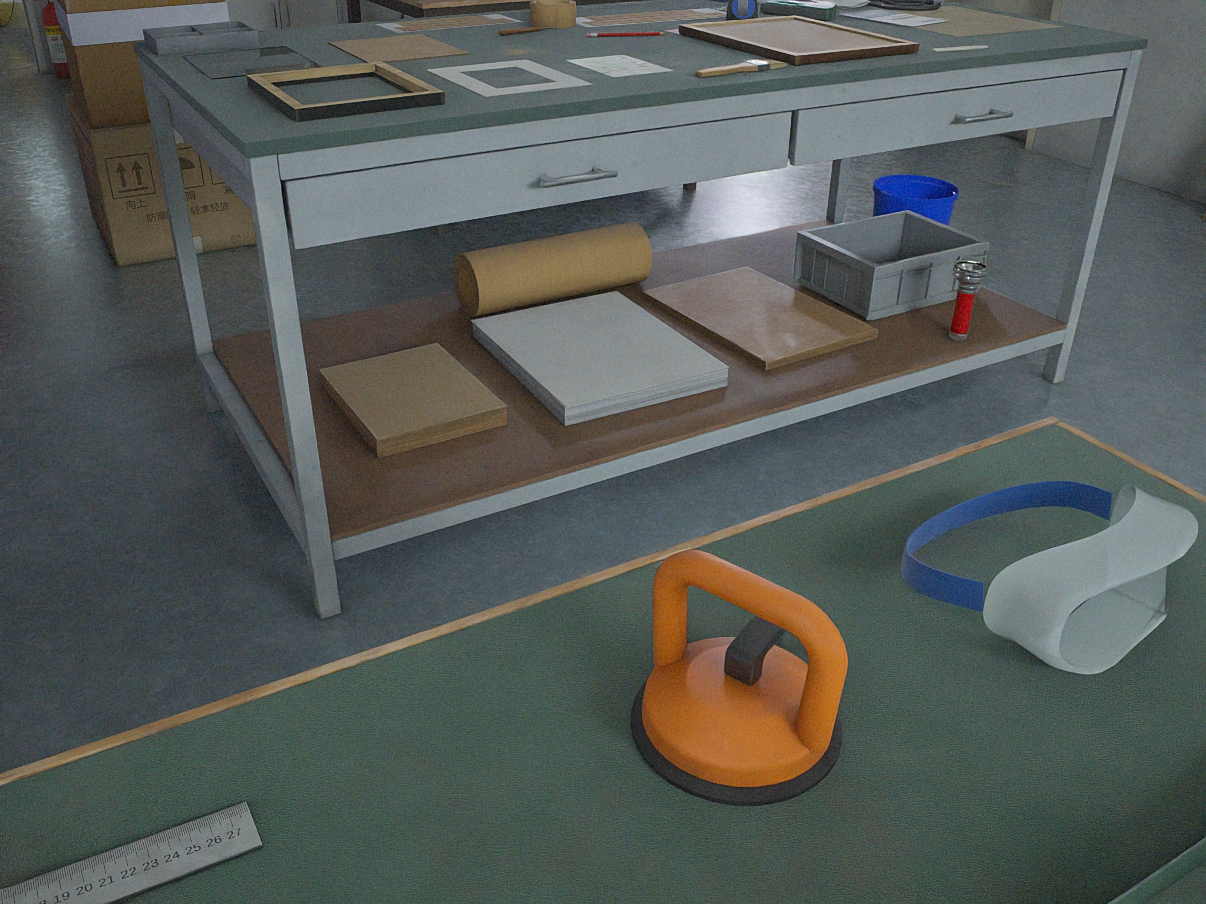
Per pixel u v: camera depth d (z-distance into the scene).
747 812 0.539
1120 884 0.502
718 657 0.591
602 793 0.550
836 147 2.060
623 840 0.524
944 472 0.825
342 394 2.245
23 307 3.177
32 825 0.526
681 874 0.507
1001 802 0.545
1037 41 2.299
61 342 2.963
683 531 2.194
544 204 1.795
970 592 0.637
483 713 0.599
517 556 2.115
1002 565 0.722
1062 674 0.628
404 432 2.108
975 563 0.723
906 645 0.651
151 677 1.805
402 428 2.121
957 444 2.510
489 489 2.009
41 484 2.327
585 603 0.684
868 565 0.721
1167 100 4.198
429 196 1.685
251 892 0.495
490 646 0.647
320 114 1.617
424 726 0.589
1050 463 0.838
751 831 0.529
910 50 2.129
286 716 0.595
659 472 2.392
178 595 1.998
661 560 0.725
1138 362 2.907
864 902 0.494
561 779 0.558
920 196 3.428
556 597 0.689
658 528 2.203
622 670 0.630
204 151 2.026
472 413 2.177
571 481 2.095
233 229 3.598
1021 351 2.651
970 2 5.016
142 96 3.292
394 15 7.050
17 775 0.555
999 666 0.634
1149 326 3.120
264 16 5.137
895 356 2.525
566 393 2.249
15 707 1.738
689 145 1.888
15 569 2.061
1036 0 4.705
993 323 2.699
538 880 0.504
